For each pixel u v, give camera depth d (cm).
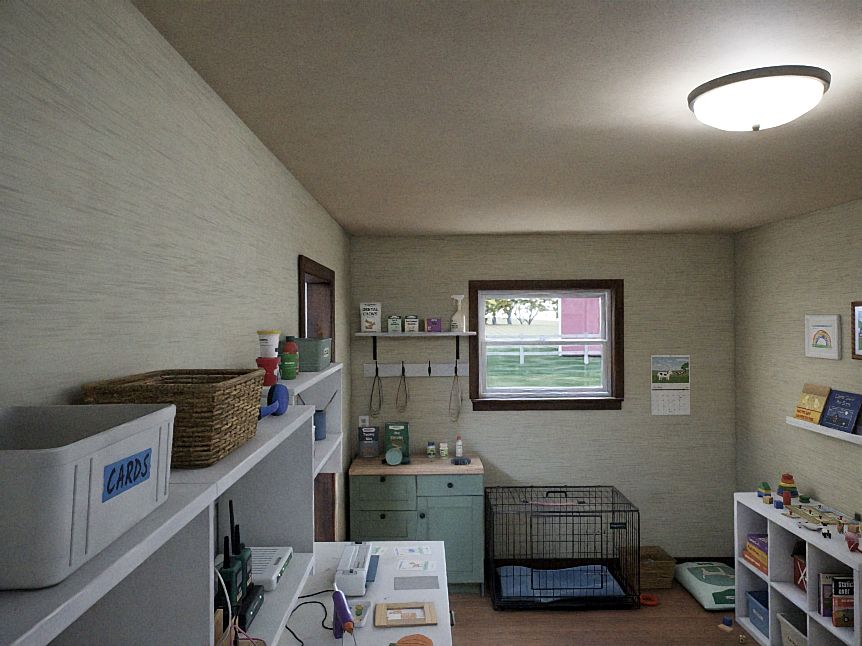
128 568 63.6
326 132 207.7
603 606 408.6
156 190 132.5
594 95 175.1
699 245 473.0
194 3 122.6
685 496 473.7
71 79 101.2
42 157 93.3
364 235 468.1
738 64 154.7
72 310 100.8
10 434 81.4
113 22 115.1
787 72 155.5
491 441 472.4
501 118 194.5
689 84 167.6
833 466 360.9
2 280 84.3
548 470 472.8
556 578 450.9
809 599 319.9
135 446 70.2
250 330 202.3
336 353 395.8
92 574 58.4
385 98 176.0
